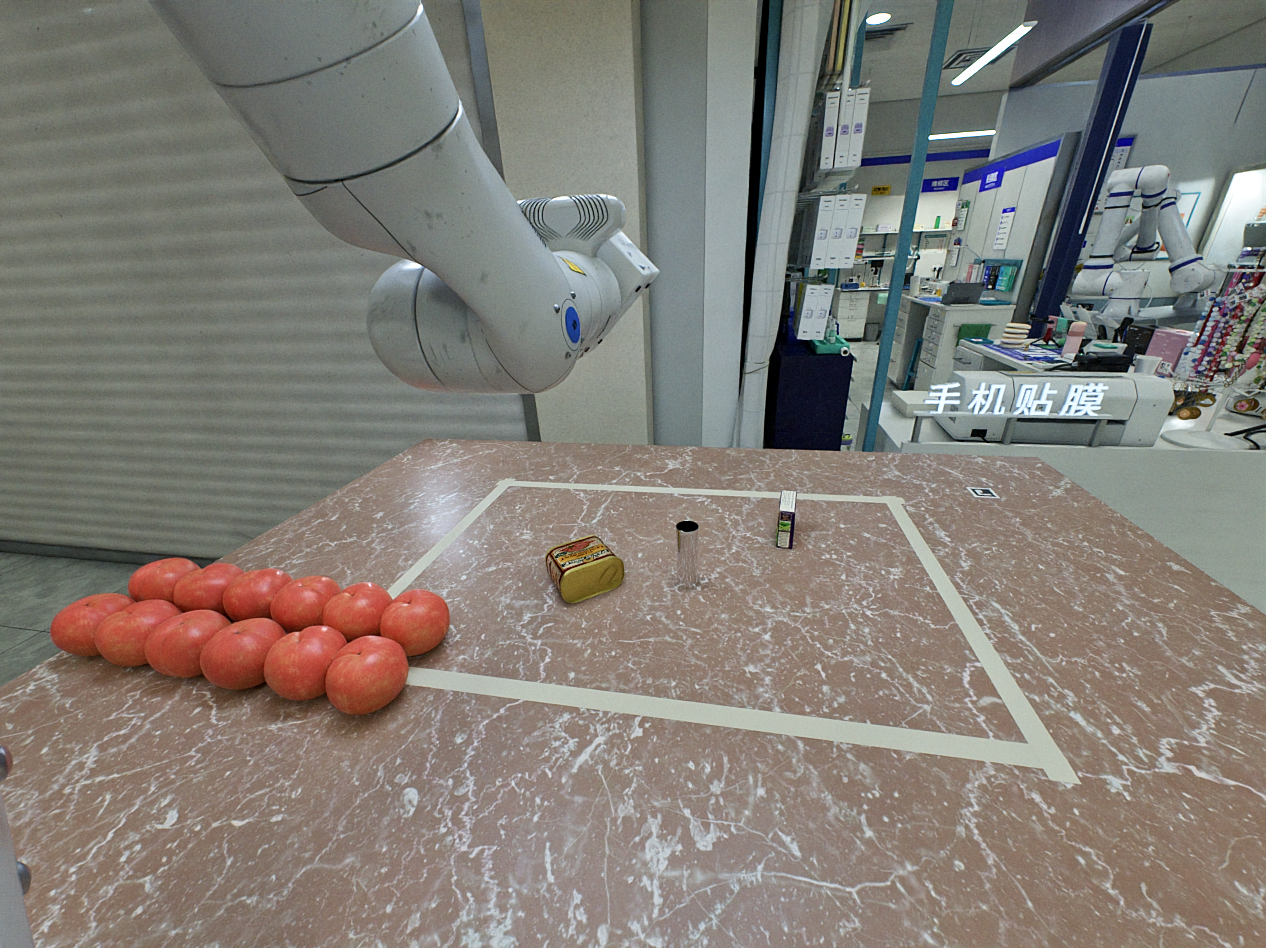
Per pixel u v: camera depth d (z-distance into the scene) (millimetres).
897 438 1501
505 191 202
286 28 125
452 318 218
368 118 145
